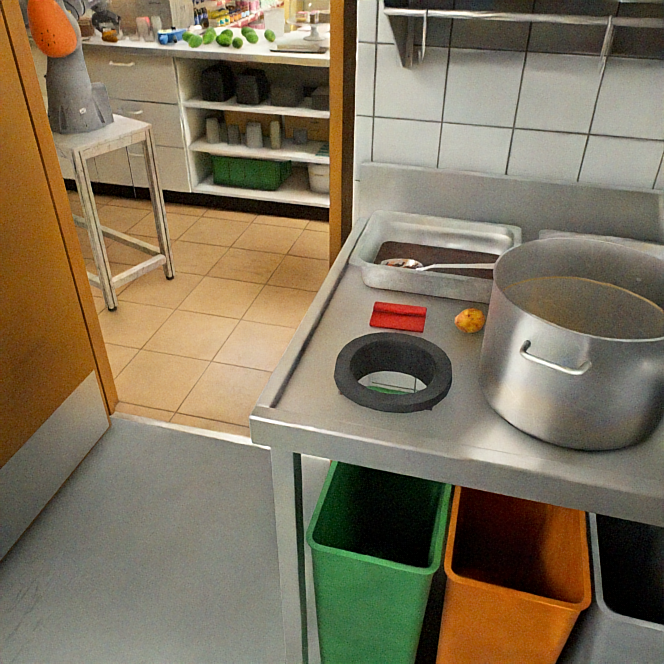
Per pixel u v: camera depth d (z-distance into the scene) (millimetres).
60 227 1842
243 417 2263
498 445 905
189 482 2012
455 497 1232
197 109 3581
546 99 1269
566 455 889
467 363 1063
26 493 1818
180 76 3340
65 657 1550
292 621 1287
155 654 1557
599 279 1030
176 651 1563
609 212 1338
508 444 906
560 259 1027
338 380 1001
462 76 1287
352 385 989
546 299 1070
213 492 1978
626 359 795
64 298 1853
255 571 1749
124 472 2045
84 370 2006
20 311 1681
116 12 3531
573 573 1160
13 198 1594
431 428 933
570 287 1054
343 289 1260
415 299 1230
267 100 3441
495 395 941
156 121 3475
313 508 1929
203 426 2223
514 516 1600
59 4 2321
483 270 1314
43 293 1760
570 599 1148
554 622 1086
